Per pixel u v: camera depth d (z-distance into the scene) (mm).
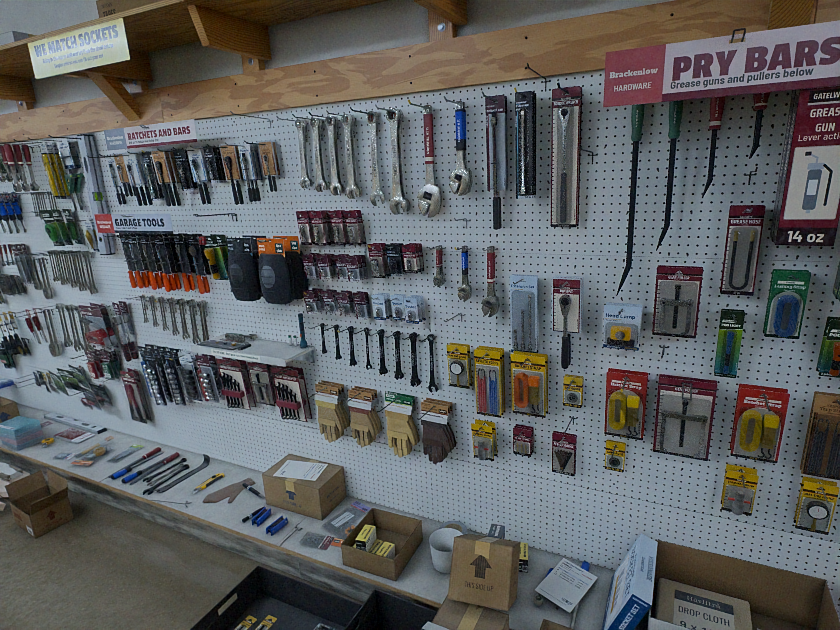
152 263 2610
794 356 1543
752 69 1244
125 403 3200
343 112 2001
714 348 1634
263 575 2271
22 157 2996
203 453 2980
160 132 2262
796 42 1195
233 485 2665
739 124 1452
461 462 2187
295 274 2217
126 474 2822
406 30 1852
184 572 2468
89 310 2946
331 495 2416
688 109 1496
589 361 1825
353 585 2248
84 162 2665
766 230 1490
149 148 2516
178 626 2169
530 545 2143
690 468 1767
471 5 1732
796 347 1534
